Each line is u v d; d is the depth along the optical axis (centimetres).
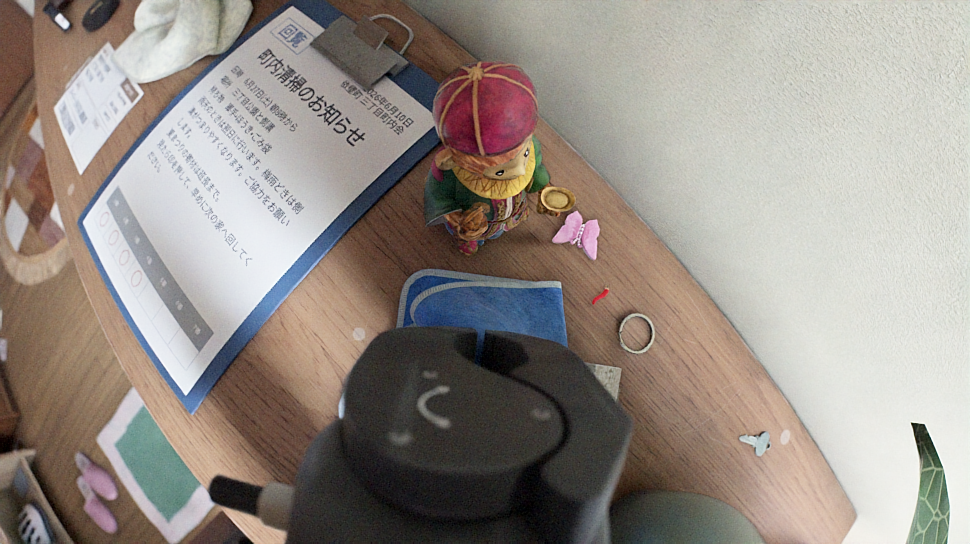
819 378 23.4
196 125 24.8
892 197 11.4
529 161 19.4
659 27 15.8
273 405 23.2
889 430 18.7
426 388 8.1
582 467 5.6
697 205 23.4
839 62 10.0
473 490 5.4
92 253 21.9
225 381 22.9
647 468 26.0
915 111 8.3
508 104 13.7
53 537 61.7
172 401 21.9
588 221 28.0
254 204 24.7
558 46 22.1
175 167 24.1
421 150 27.1
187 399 21.9
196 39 25.2
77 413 85.5
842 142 12.2
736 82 14.8
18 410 76.6
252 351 23.6
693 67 16.1
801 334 22.5
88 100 23.6
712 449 26.9
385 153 26.6
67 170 22.4
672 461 26.3
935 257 10.6
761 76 13.5
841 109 11.2
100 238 22.1
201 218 23.9
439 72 28.7
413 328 13.4
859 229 14.0
